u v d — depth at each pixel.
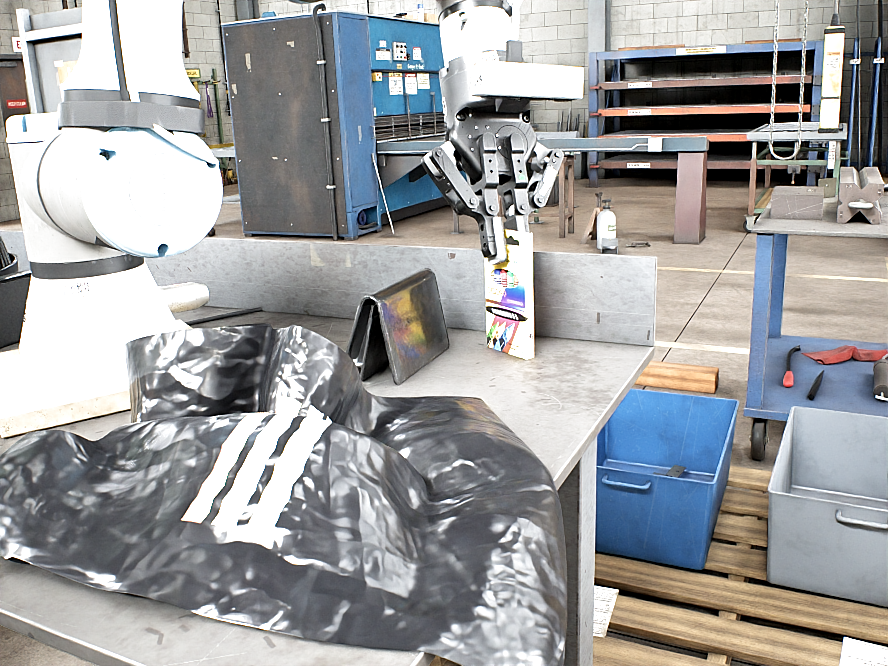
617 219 7.956
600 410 0.567
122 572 0.372
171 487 0.411
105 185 0.485
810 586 1.749
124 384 0.612
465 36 0.667
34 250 0.613
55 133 0.579
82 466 0.451
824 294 4.781
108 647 0.335
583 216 8.246
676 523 1.846
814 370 2.905
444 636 0.333
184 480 0.409
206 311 0.900
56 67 3.676
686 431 2.323
